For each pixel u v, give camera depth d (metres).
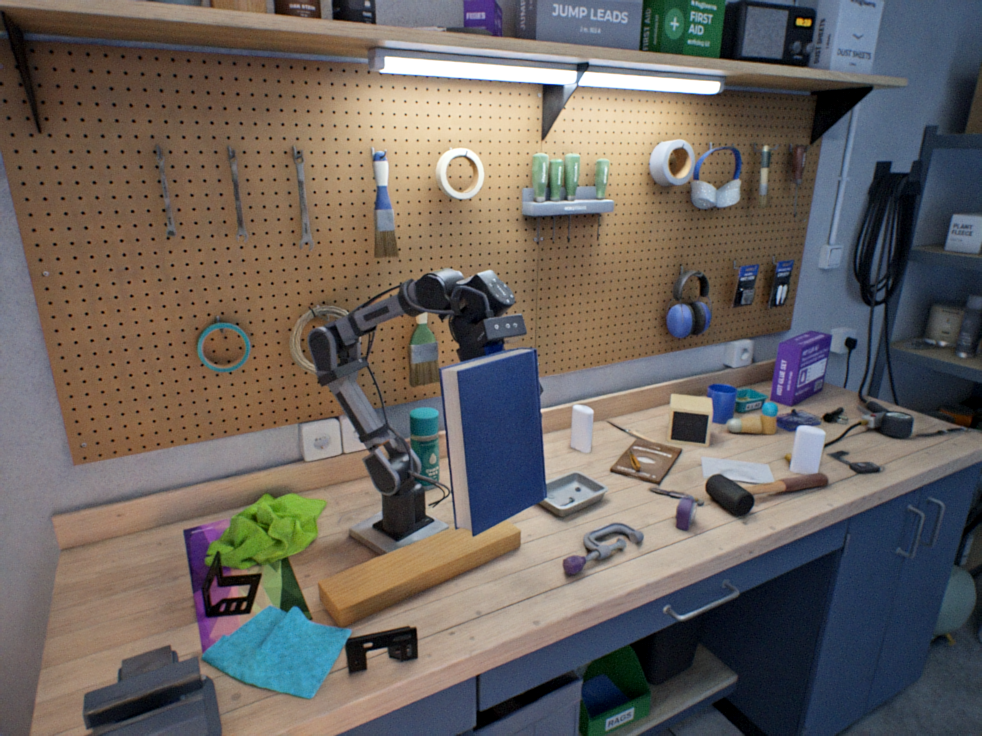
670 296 1.833
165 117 1.111
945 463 1.575
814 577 1.562
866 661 1.730
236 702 0.880
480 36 1.132
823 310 2.252
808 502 1.390
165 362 1.227
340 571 1.155
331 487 1.444
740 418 1.732
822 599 1.552
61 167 1.061
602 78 1.370
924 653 1.923
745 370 2.063
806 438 1.481
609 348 1.776
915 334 2.607
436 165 1.377
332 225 1.306
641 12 1.342
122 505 1.243
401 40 1.069
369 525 1.266
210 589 1.105
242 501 1.360
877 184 2.143
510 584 1.122
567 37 1.287
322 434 1.423
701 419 1.631
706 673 1.845
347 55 1.226
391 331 1.439
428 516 1.289
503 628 1.018
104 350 1.170
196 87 1.121
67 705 0.874
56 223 1.080
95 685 0.907
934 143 2.206
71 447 1.190
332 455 1.432
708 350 2.016
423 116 1.332
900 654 1.833
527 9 1.272
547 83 1.427
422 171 1.366
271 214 1.242
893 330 2.516
